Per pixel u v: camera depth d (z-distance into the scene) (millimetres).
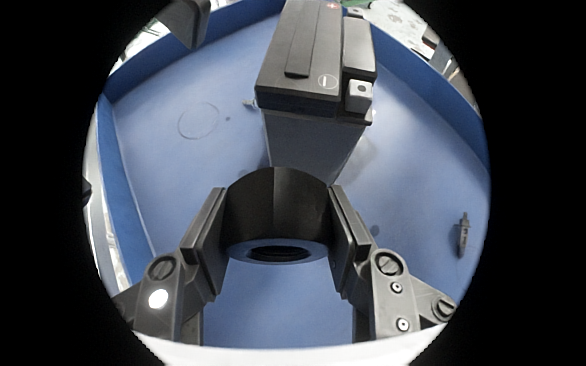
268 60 101
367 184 214
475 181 215
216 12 285
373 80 101
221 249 79
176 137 241
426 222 197
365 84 94
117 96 272
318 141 125
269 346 157
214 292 71
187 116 254
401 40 1659
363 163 223
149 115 257
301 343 158
